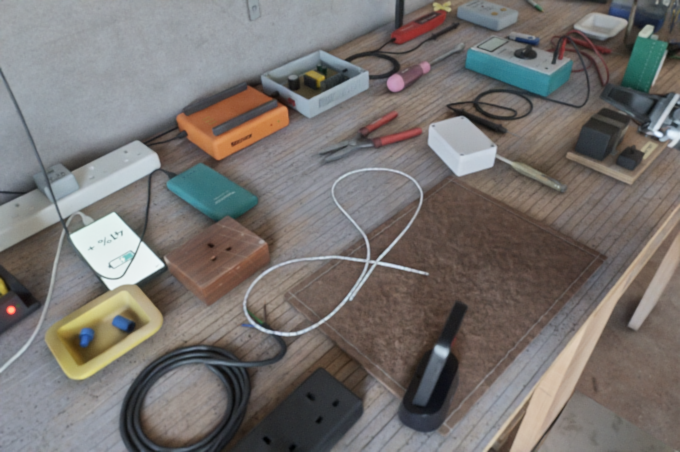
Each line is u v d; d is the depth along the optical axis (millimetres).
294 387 545
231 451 469
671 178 765
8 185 779
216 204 740
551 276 634
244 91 926
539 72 930
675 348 1583
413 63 1063
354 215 735
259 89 1011
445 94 968
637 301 1716
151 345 591
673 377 1513
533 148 833
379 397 532
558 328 584
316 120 921
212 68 936
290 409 496
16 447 510
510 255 661
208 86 948
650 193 742
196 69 914
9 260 699
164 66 869
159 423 523
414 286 631
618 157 766
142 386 548
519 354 557
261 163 834
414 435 502
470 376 541
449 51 1096
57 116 783
